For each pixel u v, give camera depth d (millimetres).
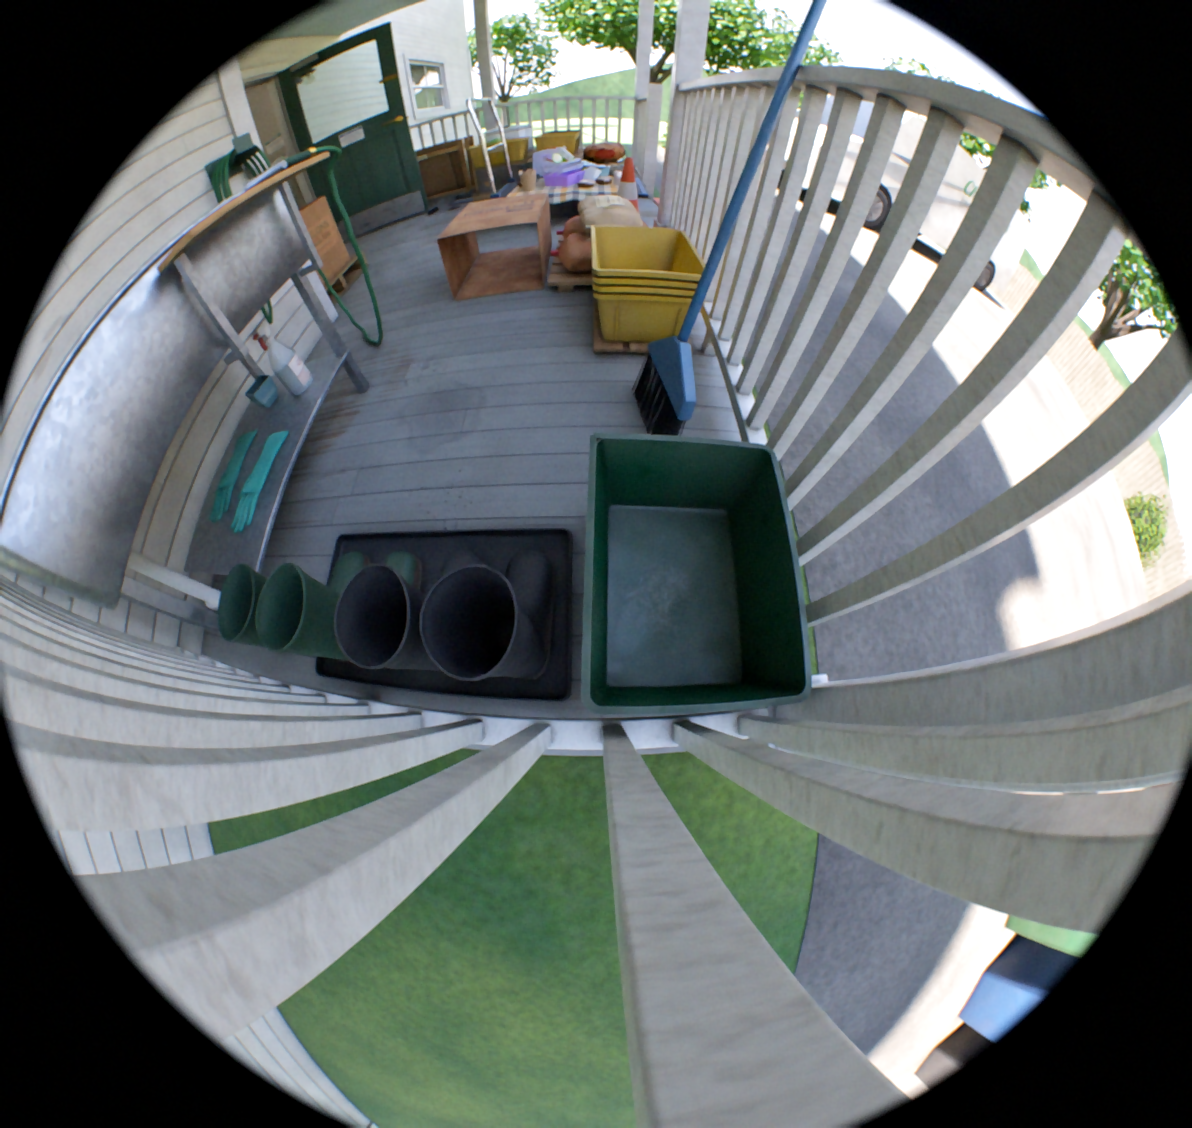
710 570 678
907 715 254
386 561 698
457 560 700
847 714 356
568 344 1032
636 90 1200
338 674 663
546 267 1196
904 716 258
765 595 559
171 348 221
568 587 726
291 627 429
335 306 1258
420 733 341
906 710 257
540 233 970
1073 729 50
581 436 894
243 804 92
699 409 938
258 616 362
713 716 547
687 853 98
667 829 122
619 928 69
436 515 811
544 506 821
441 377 984
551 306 1121
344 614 381
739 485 649
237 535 599
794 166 316
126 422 168
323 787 163
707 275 535
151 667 203
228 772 90
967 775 118
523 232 1452
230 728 162
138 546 403
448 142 1468
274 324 830
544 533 785
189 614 364
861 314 333
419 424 914
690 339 1058
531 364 996
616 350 987
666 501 705
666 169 979
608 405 934
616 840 114
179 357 249
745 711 549
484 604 503
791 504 626
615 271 729
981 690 168
